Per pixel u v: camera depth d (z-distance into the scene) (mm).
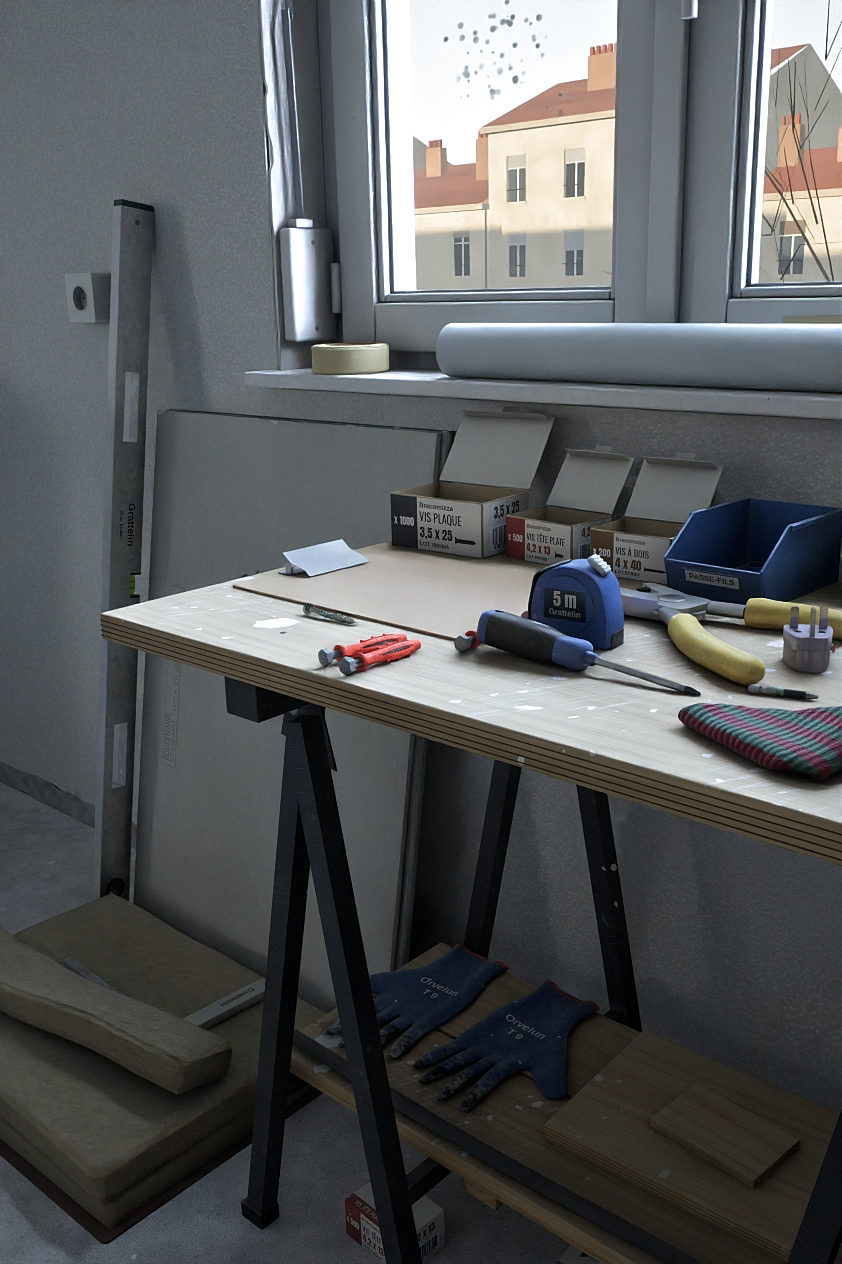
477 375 1488
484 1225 1386
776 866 1369
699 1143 1153
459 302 1597
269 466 1734
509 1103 1258
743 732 767
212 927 1900
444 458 1529
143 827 2009
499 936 1705
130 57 1808
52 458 2220
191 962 1781
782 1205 1087
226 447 1796
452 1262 1334
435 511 1360
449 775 1698
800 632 938
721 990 1462
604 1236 1080
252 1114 1536
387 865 1629
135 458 1906
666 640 1017
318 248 1717
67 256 2038
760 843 1376
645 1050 1310
